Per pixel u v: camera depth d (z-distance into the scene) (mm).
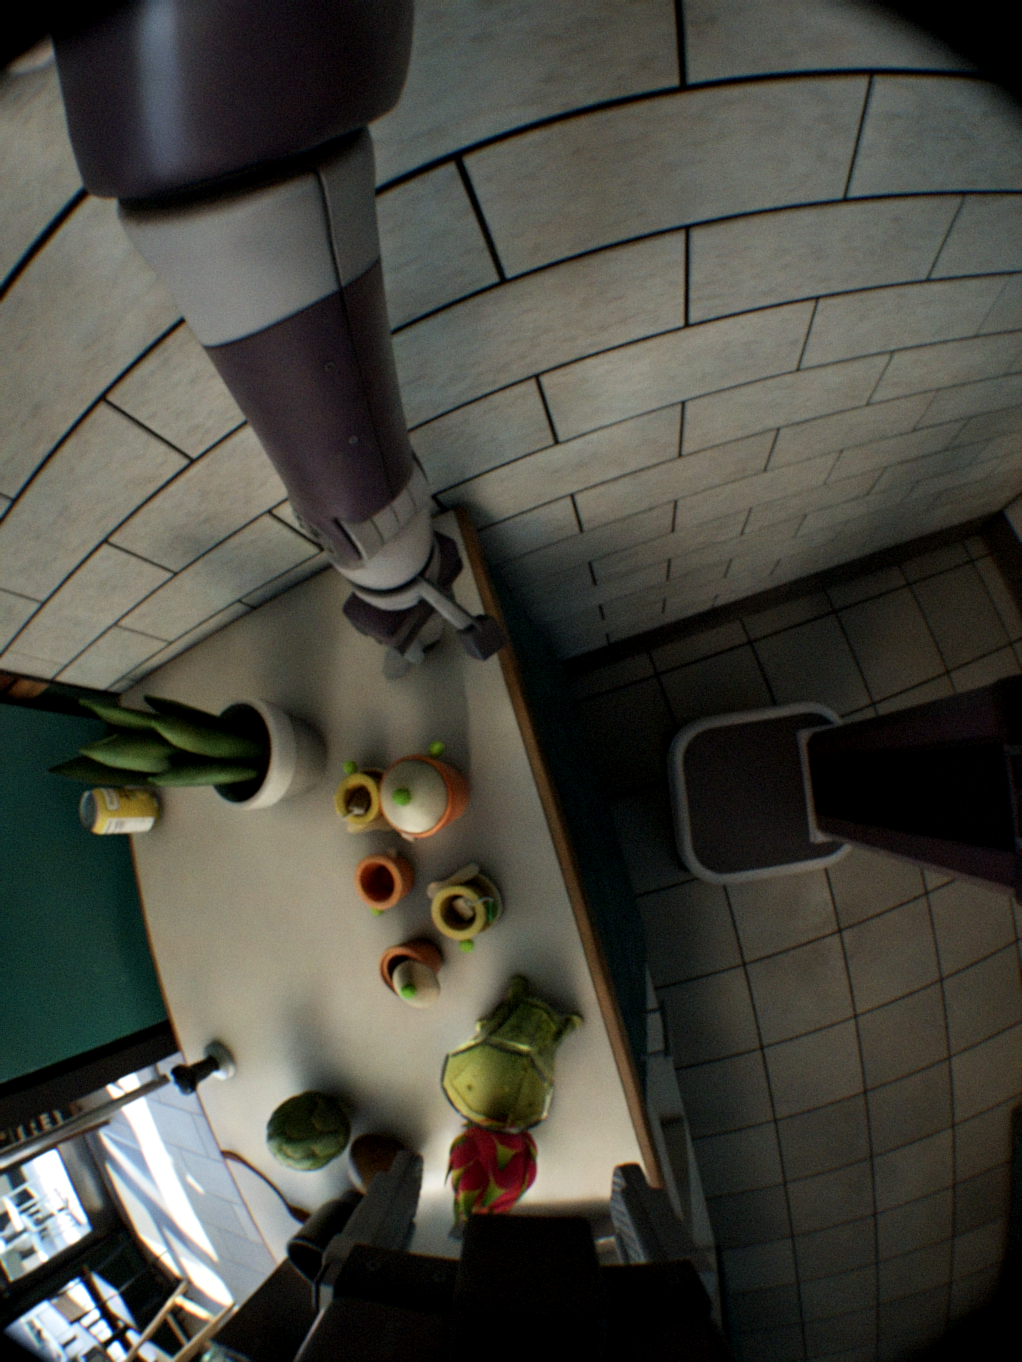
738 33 94
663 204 210
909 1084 824
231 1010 504
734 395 419
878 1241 682
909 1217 674
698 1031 1081
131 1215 1632
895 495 719
